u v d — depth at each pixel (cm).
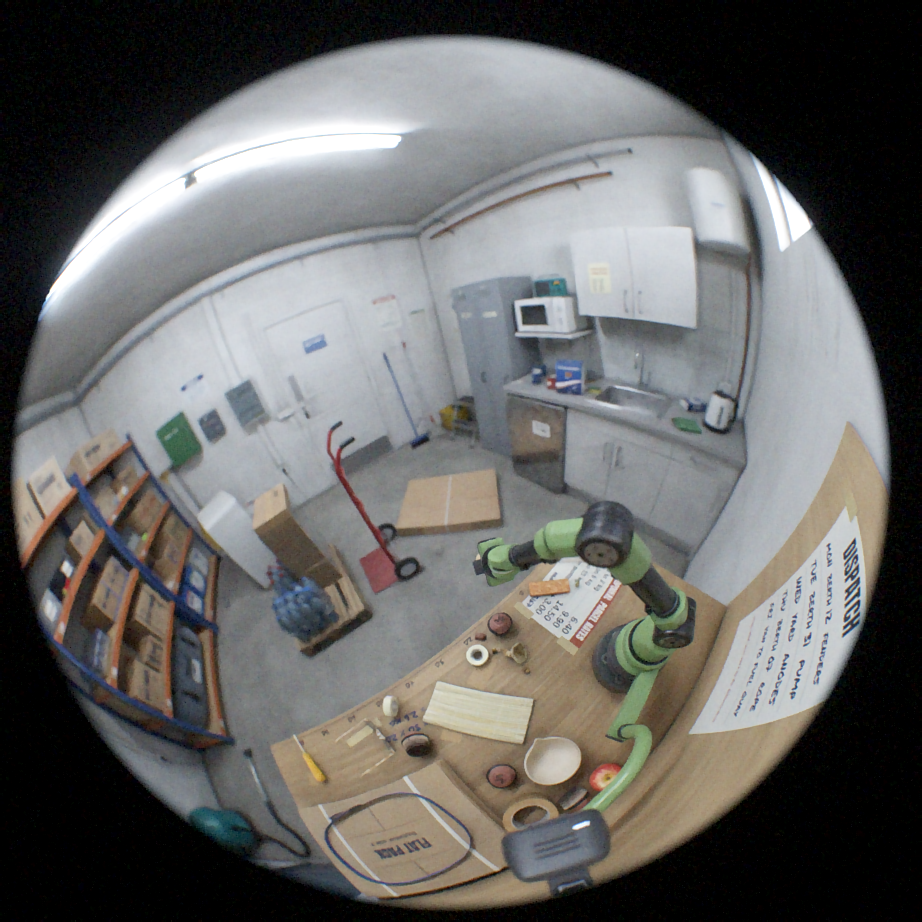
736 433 90.9
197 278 115.7
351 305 238.5
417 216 203.3
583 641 51.7
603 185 79.5
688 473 110.2
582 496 204.0
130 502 136.1
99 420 89.8
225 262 124.9
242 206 67.9
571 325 152.2
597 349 172.6
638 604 53.9
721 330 85.4
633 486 149.3
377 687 117.4
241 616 166.4
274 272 172.0
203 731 53.2
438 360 335.1
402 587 176.1
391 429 332.4
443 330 313.2
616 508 26.0
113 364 86.1
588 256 110.6
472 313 200.9
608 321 151.2
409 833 15.1
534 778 24.7
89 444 65.5
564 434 178.9
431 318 302.6
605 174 68.3
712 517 103.5
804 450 21.7
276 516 130.1
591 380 177.1
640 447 132.5
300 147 40.1
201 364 164.6
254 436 229.3
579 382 156.4
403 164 92.7
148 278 59.1
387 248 227.6
